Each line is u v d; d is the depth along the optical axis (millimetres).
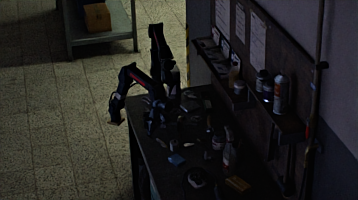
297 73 2853
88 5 6935
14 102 6012
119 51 6884
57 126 5619
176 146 3648
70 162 5142
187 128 3866
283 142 2860
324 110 2700
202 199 3279
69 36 6588
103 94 6086
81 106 5906
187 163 3556
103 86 6222
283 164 3192
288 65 2943
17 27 7565
